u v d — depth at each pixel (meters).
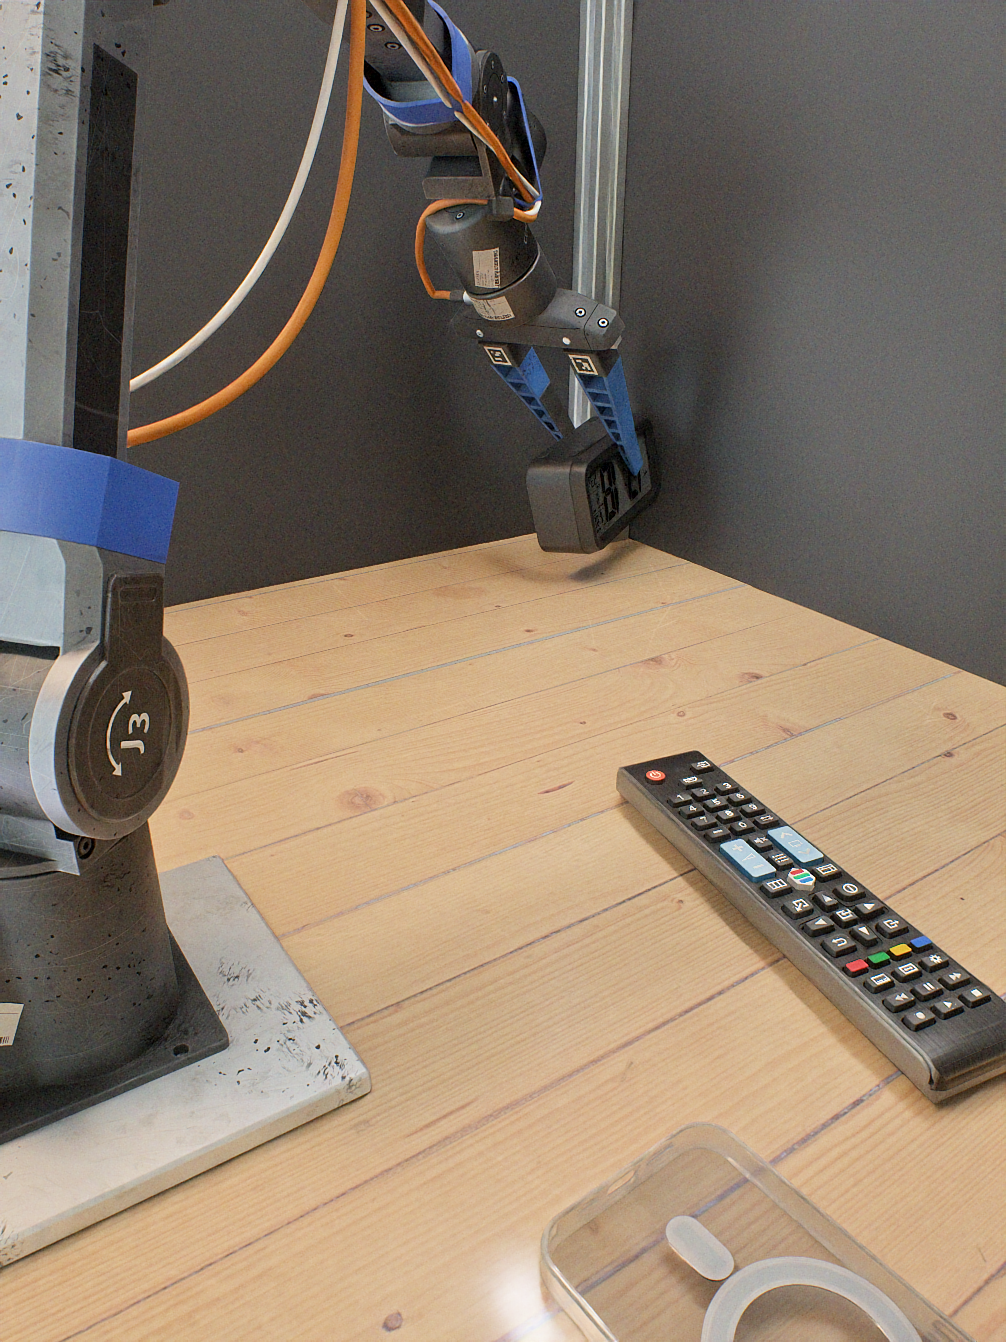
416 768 0.528
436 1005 0.371
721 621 0.718
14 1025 0.302
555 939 0.405
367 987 0.379
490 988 0.379
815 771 0.527
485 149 0.554
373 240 0.726
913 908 0.423
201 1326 0.260
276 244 0.363
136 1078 0.319
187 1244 0.282
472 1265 0.278
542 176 0.784
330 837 0.470
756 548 0.771
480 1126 0.321
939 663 0.654
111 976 0.310
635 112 0.768
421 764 0.532
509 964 0.391
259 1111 0.313
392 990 0.378
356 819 0.484
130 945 0.313
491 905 0.425
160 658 0.293
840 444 0.683
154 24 0.598
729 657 0.661
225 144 0.646
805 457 0.711
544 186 0.789
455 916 0.418
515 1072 0.342
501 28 0.722
